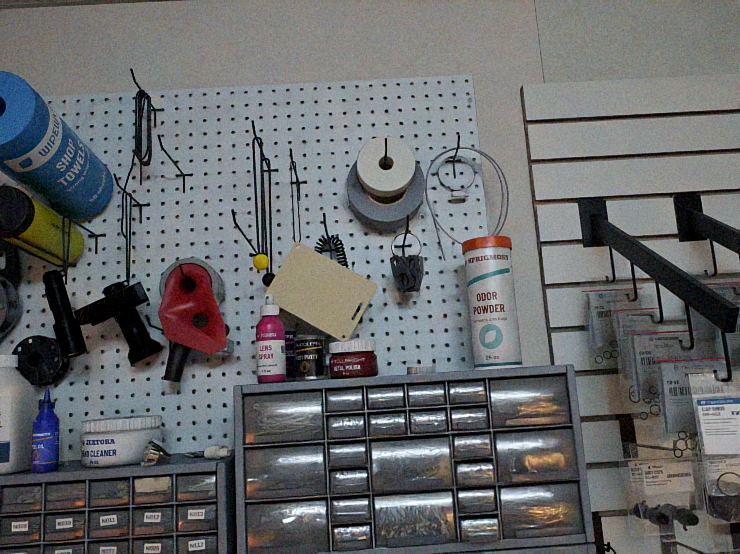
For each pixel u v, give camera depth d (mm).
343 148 1084
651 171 1086
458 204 1069
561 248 1059
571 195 1076
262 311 896
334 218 1061
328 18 1150
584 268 1053
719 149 1096
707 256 1060
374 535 885
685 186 1082
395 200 1068
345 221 1060
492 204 1090
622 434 1002
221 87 1100
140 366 1011
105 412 998
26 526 816
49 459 842
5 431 847
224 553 812
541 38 1149
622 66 1141
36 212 882
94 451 851
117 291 908
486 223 1063
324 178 1073
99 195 1013
